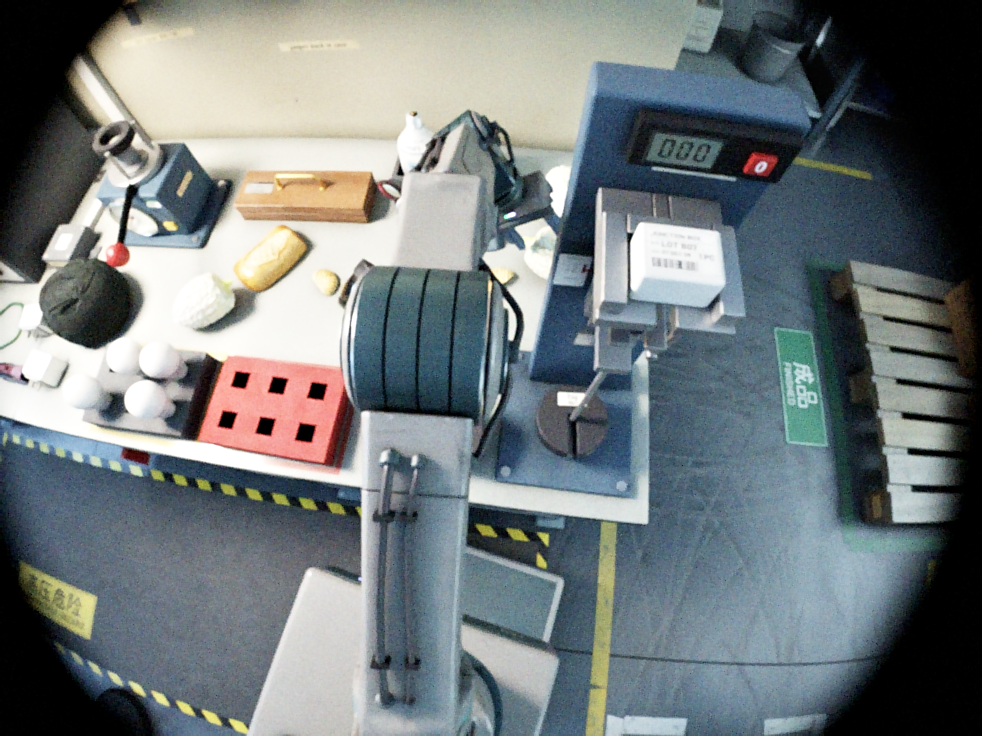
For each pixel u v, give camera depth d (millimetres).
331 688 512
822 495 1386
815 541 1334
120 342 653
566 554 1362
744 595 1290
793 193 1855
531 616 1076
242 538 1404
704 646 1244
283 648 530
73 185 896
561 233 375
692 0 590
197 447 706
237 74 809
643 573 1332
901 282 1519
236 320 791
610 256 277
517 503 659
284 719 498
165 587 1347
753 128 244
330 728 494
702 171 274
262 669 1256
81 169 909
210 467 1498
